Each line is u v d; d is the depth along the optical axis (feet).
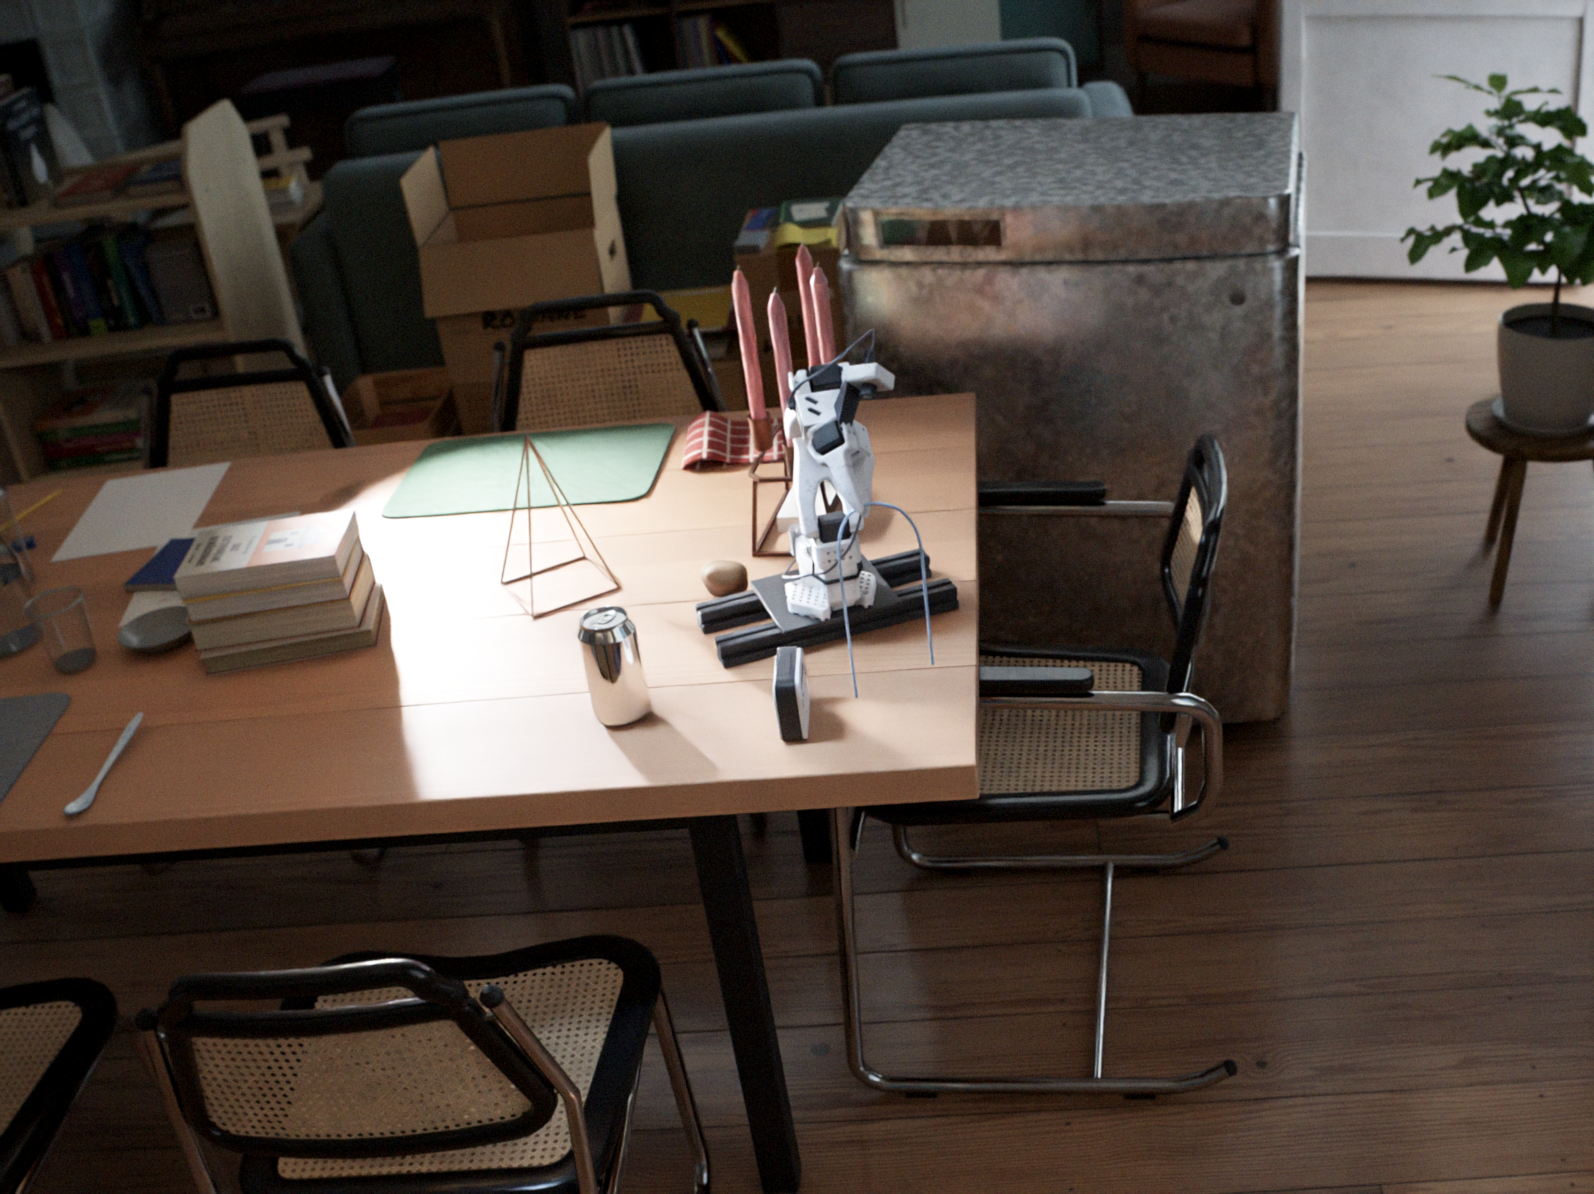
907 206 9.355
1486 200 10.857
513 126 14.595
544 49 24.235
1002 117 13.981
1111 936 9.422
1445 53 15.636
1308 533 12.914
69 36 22.243
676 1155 8.401
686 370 10.398
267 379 10.348
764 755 6.480
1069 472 9.901
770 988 9.326
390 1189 6.252
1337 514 13.124
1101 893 9.621
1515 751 10.464
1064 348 9.481
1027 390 9.665
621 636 6.514
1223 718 10.718
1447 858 9.700
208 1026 5.473
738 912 7.191
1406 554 12.538
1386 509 13.128
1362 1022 8.716
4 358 13.670
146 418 10.442
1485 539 12.592
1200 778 10.520
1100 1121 8.340
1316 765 10.524
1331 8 15.620
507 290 13.277
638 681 6.647
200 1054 5.643
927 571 7.447
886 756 6.403
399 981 5.328
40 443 14.420
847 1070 8.773
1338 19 15.708
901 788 6.377
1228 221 9.081
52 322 13.787
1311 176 16.613
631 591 7.625
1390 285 17.004
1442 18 15.465
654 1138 8.505
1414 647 11.509
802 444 6.684
